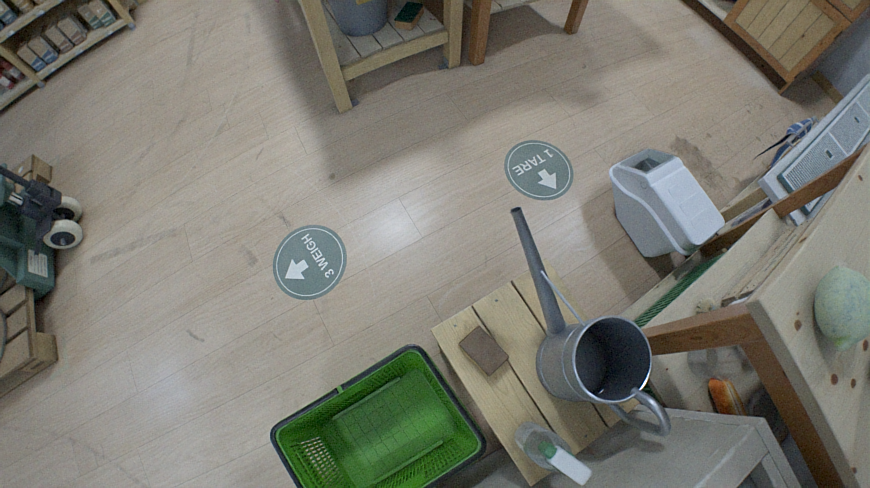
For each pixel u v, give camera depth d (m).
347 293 1.182
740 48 1.778
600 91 1.550
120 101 1.527
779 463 0.337
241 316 1.138
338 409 0.920
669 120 1.507
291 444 0.780
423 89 1.515
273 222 1.270
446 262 1.229
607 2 1.857
